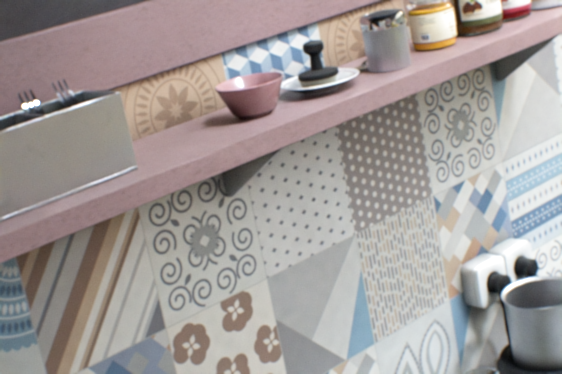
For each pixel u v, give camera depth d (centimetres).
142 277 160.4
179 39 159.9
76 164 134.7
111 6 154.3
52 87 147.6
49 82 147.2
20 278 147.9
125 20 153.9
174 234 163.4
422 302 199.7
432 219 199.4
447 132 200.0
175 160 141.1
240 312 172.8
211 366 170.0
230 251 170.4
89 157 135.8
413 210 196.0
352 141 185.0
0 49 142.3
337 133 182.6
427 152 197.0
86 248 154.0
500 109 208.9
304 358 182.3
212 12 163.3
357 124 185.4
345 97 157.1
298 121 150.3
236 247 171.1
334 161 182.7
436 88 197.0
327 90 162.4
